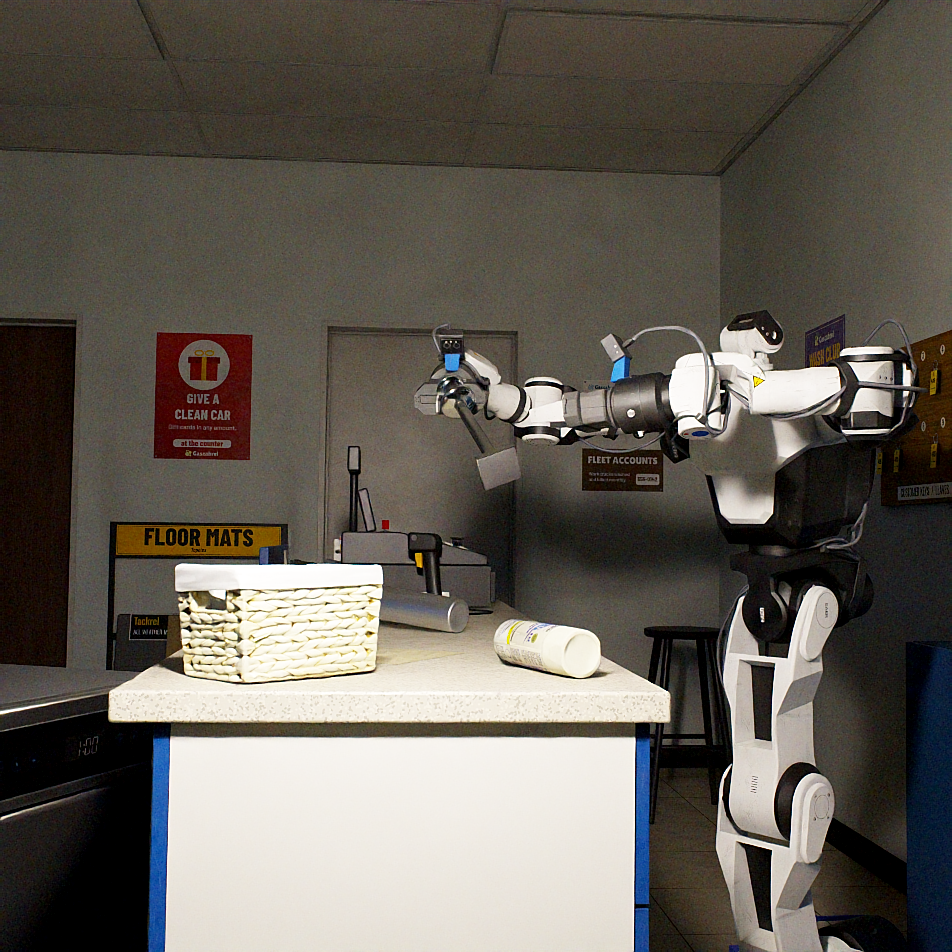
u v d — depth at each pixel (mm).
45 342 6079
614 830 1529
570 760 1529
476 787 1519
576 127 5517
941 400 3697
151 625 5824
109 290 5960
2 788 1906
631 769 1535
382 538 3242
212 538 5910
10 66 4886
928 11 3876
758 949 2285
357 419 6182
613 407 1939
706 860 4323
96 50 4673
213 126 5578
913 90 3976
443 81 4989
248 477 5968
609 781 1532
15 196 5947
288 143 5808
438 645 2125
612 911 1524
